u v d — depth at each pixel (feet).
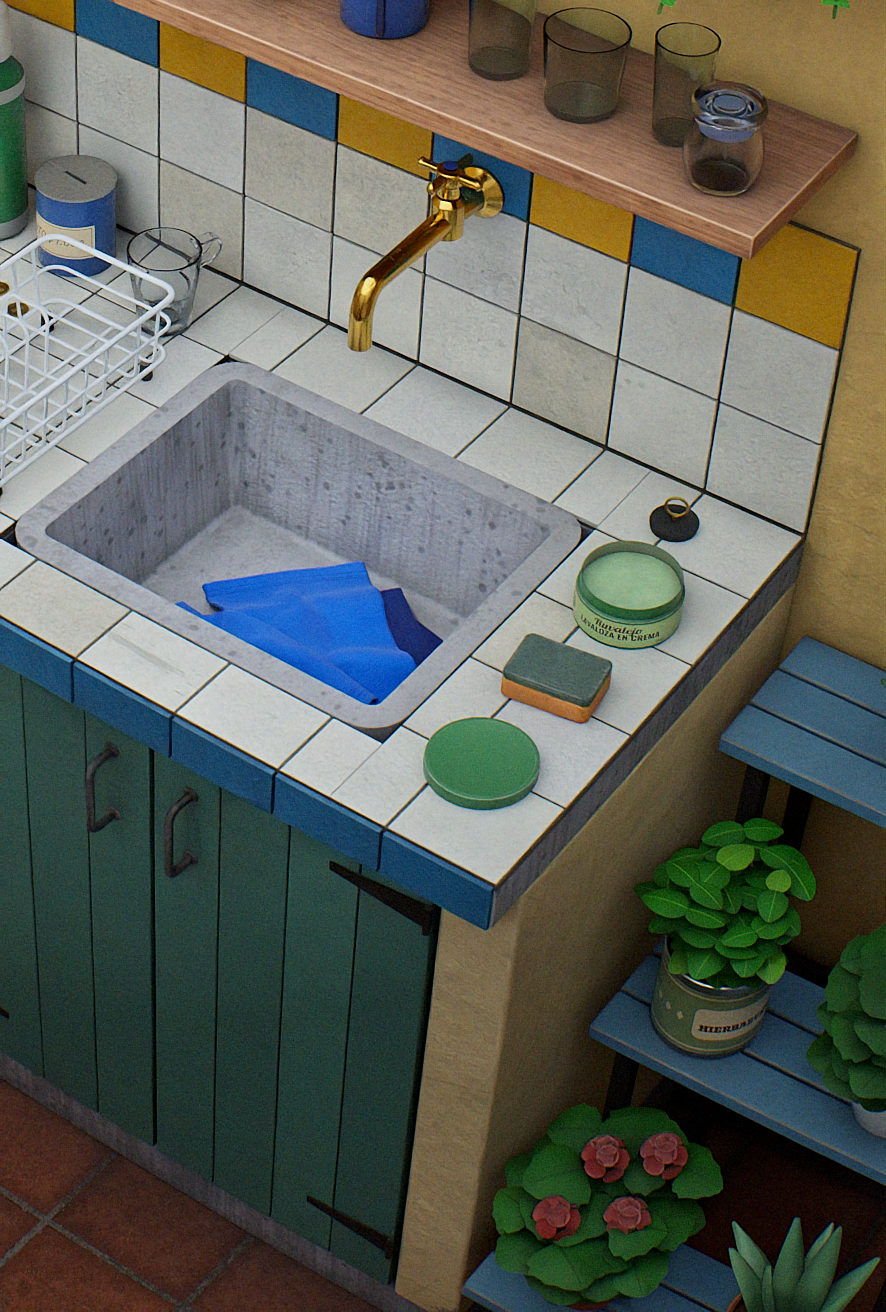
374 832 7.363
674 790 8.248
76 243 9.198
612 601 7.988
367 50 8.011
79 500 8.555
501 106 7.752
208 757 7.701
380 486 8.873
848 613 8.453
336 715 7.727
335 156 9.020
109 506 8.710
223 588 8.972
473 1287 8.284
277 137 9.142
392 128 8.789
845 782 8.002
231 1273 9.209
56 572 8.264
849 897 8.998
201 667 7.908
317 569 9.058
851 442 8.153
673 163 7.503
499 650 7.973
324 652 8.557
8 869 9.084
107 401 8.867
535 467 8.713
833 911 9.078
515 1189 8.037
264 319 9.398
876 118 7.595
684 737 8.116
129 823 8.465
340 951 8.051
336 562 9.107
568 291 8.603
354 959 8.043
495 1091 7.923
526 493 8.590
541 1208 7.859
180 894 8.468
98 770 8.438
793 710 8.283
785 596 8.483
